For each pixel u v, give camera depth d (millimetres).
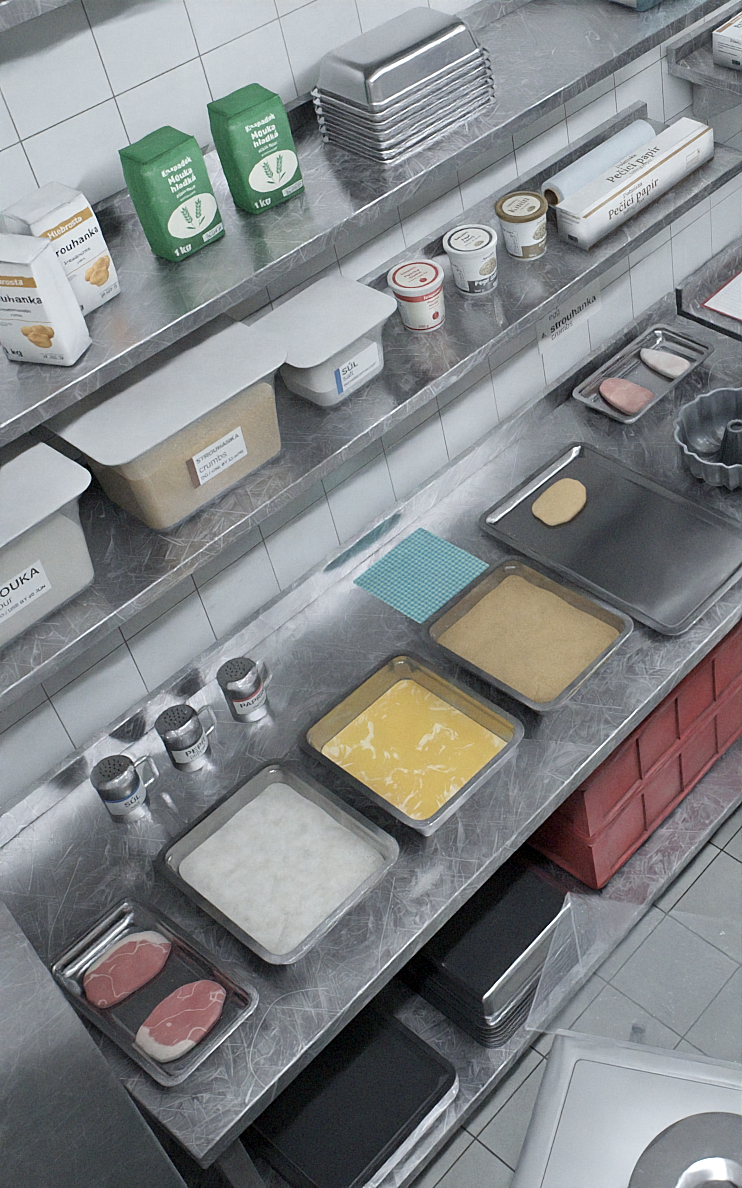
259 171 2134
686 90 3233
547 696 2611
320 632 2789
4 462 2064
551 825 3069
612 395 3253
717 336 3432
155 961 2274
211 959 2247
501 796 2494
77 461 2299
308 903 2329
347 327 2372
